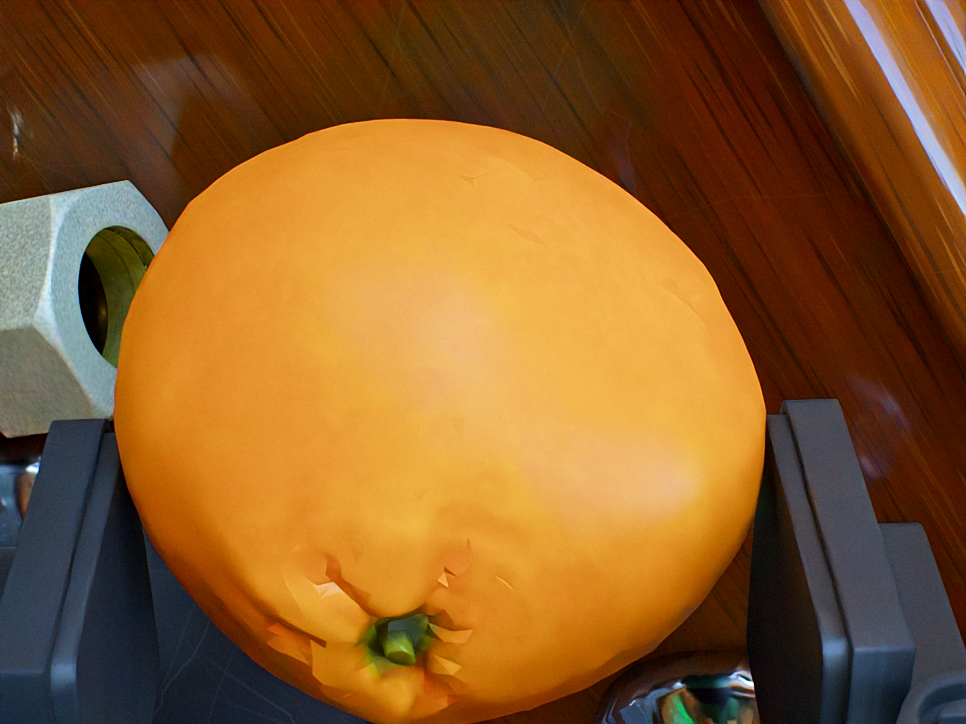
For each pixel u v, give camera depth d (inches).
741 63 10.51
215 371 6.64
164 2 11.38
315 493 6.43
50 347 11.51
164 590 9.10
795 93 10.54
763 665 7.65
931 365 11.50
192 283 6.82
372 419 6.39
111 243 12.41
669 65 10.66
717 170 11.03
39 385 11.76
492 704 7.00
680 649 13.86
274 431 6.49
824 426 7.32
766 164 10.90
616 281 6.75
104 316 12.75
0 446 14.36
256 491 6.52
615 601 6.72
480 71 11.06
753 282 11.49
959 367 10.53
